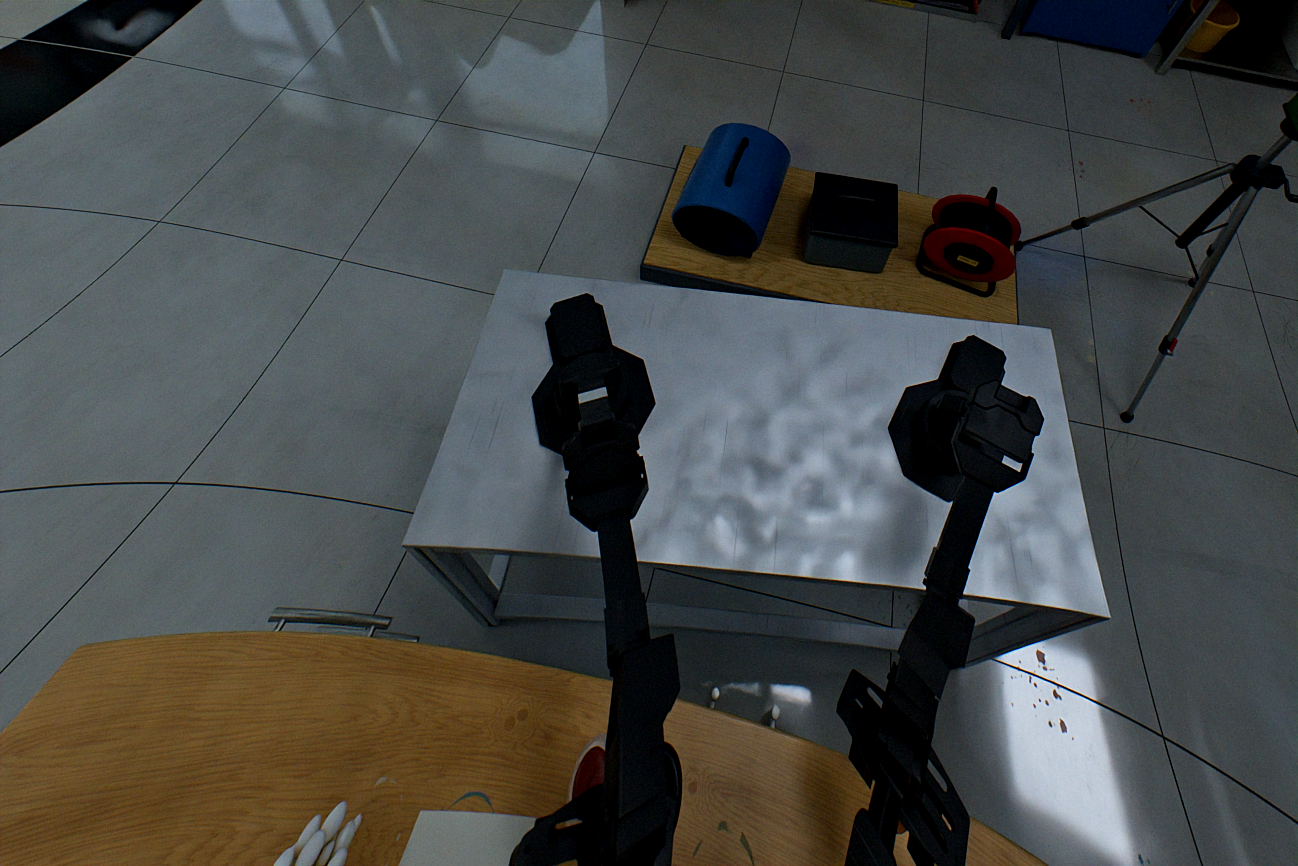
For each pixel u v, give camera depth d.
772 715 1.199
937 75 3.335
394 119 2.841
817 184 2.451
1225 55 3.482
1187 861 1.796
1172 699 1.916
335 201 2.569
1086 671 1.911
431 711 1.110
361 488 1.988
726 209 2.255
